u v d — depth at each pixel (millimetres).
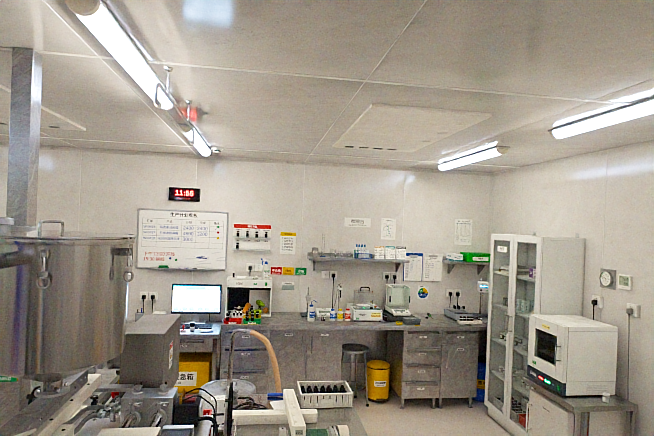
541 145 3406
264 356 4228
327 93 2265
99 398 2567
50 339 1188
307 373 4290
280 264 4871
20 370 1167
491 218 5207
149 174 4663
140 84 2062
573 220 3848
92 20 1396
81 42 1721
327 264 4947
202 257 4738
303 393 2585
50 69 2063
